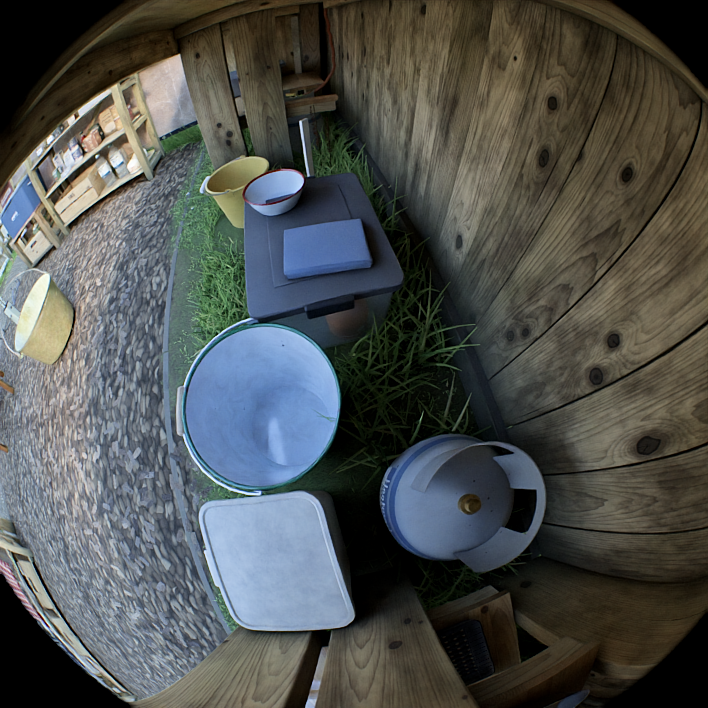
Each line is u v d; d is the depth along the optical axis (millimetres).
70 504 489
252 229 589
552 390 405
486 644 255
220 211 964
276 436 654
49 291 570
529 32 129
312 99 783
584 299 297
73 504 494
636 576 164
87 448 592
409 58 417
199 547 528
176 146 1326
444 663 154
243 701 75
